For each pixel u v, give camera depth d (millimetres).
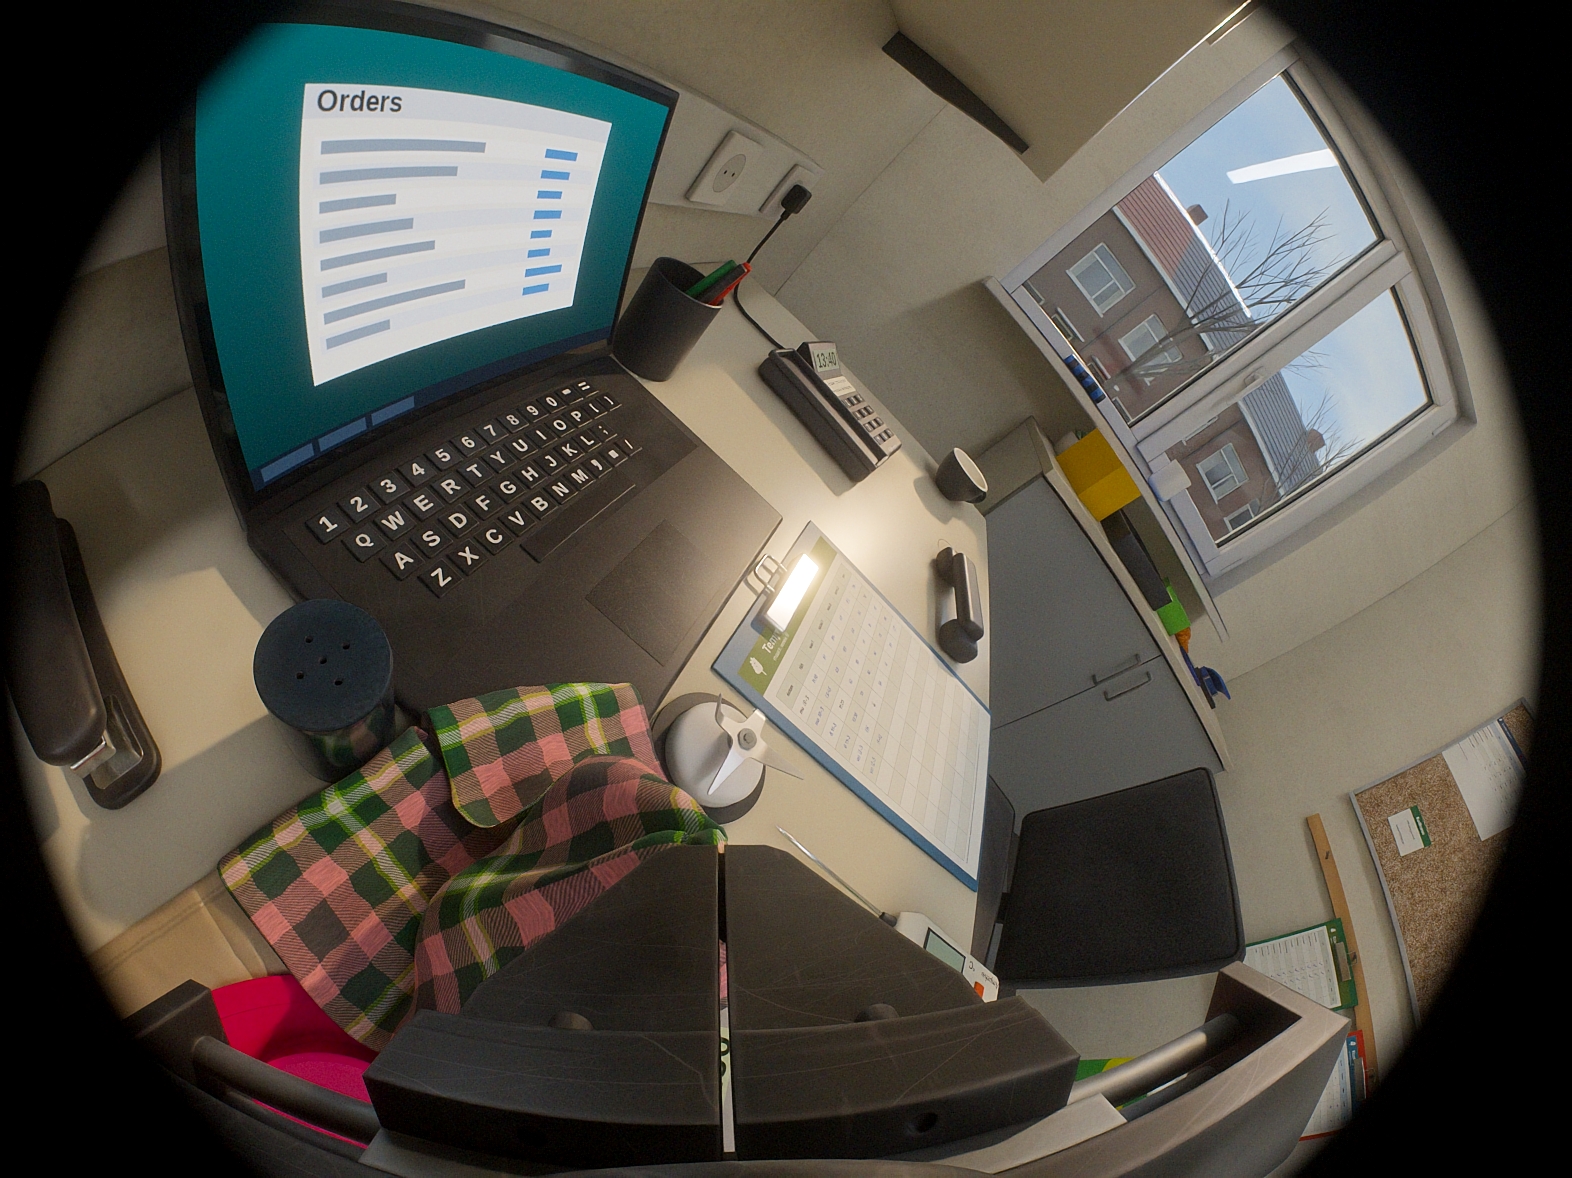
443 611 224
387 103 117
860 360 1300
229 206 89
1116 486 942
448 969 120
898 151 926
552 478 308
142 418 148
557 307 307
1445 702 685
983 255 1030
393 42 98
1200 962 489
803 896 87
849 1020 52
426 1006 118
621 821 143
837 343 1291
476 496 264
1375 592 1017
